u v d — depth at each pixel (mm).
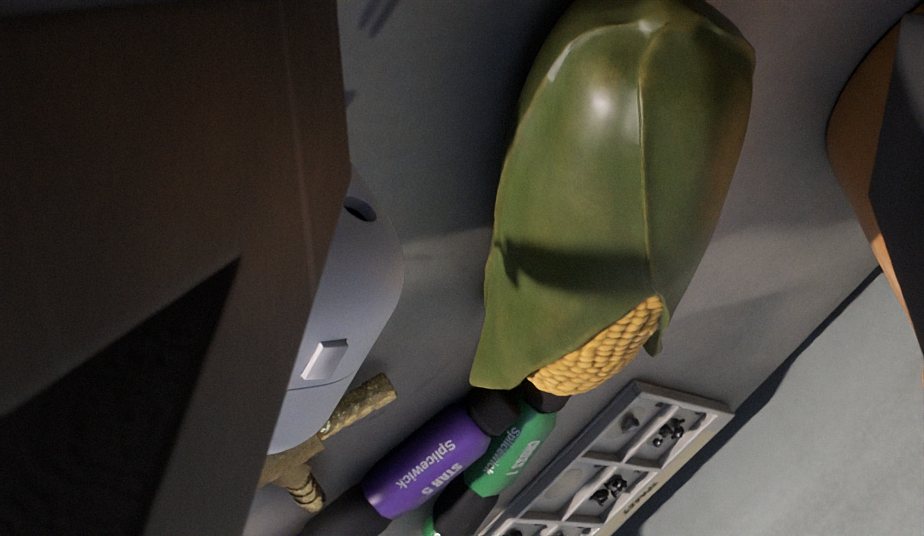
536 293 372
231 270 53
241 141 52
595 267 354
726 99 326
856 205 469
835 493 621
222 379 52
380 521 474
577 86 321
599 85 318
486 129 368
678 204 337
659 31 315
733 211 483
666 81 317
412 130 351
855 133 455
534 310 378
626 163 327
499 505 563
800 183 495
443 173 372
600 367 398
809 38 424
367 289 178
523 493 564
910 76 66
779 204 499
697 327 540
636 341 391
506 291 385
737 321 557
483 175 383
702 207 343
